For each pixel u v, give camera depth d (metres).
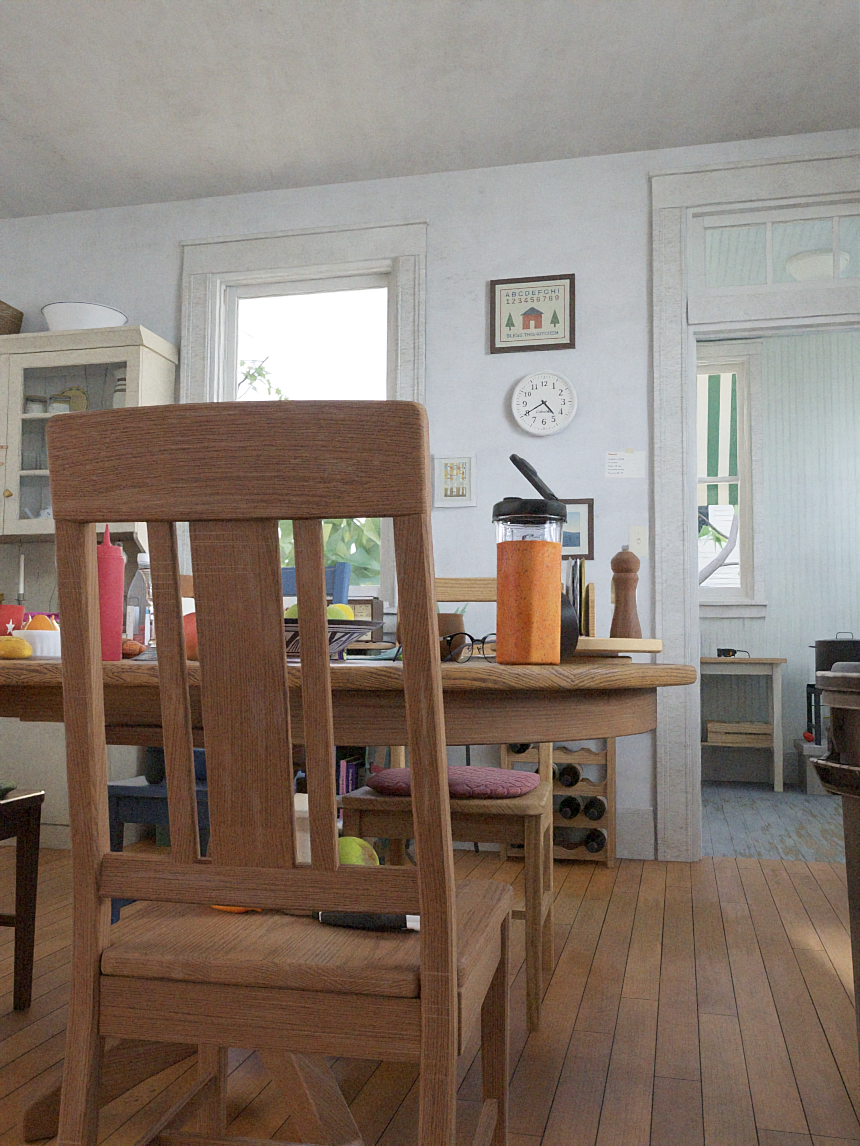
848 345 6.286
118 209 4.602
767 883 3.453
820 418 6.294
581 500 3.985
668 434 3.928
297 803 1.207
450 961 0.981
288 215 4.399
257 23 3.248
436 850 0.975
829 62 3.435
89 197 4.509
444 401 4.171
